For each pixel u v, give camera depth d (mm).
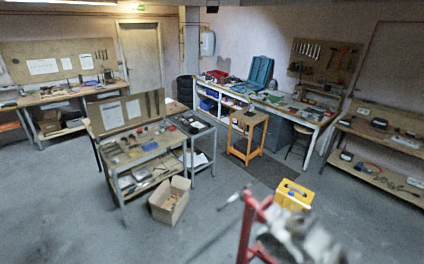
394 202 2665
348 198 2712
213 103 4895
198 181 2947
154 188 2815
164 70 5261
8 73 3380
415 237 2241
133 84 4976
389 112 2626
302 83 3447
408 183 2612
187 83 4853
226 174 3087
